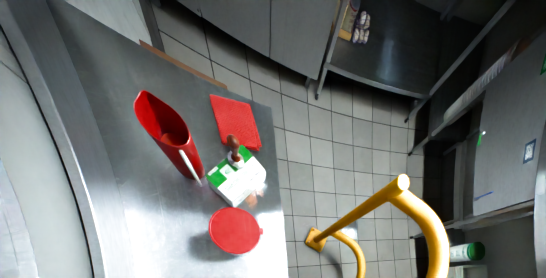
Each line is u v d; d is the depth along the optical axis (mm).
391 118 2186
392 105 2187
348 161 1972
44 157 455
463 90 2189
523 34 2071
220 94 687
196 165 586
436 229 901
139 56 620
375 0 1767
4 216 166
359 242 2009
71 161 480
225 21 1399
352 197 1985
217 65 1531
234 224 578
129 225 580
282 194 1682
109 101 589
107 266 491
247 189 649
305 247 1757
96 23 598
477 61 2230
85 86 578
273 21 1401
